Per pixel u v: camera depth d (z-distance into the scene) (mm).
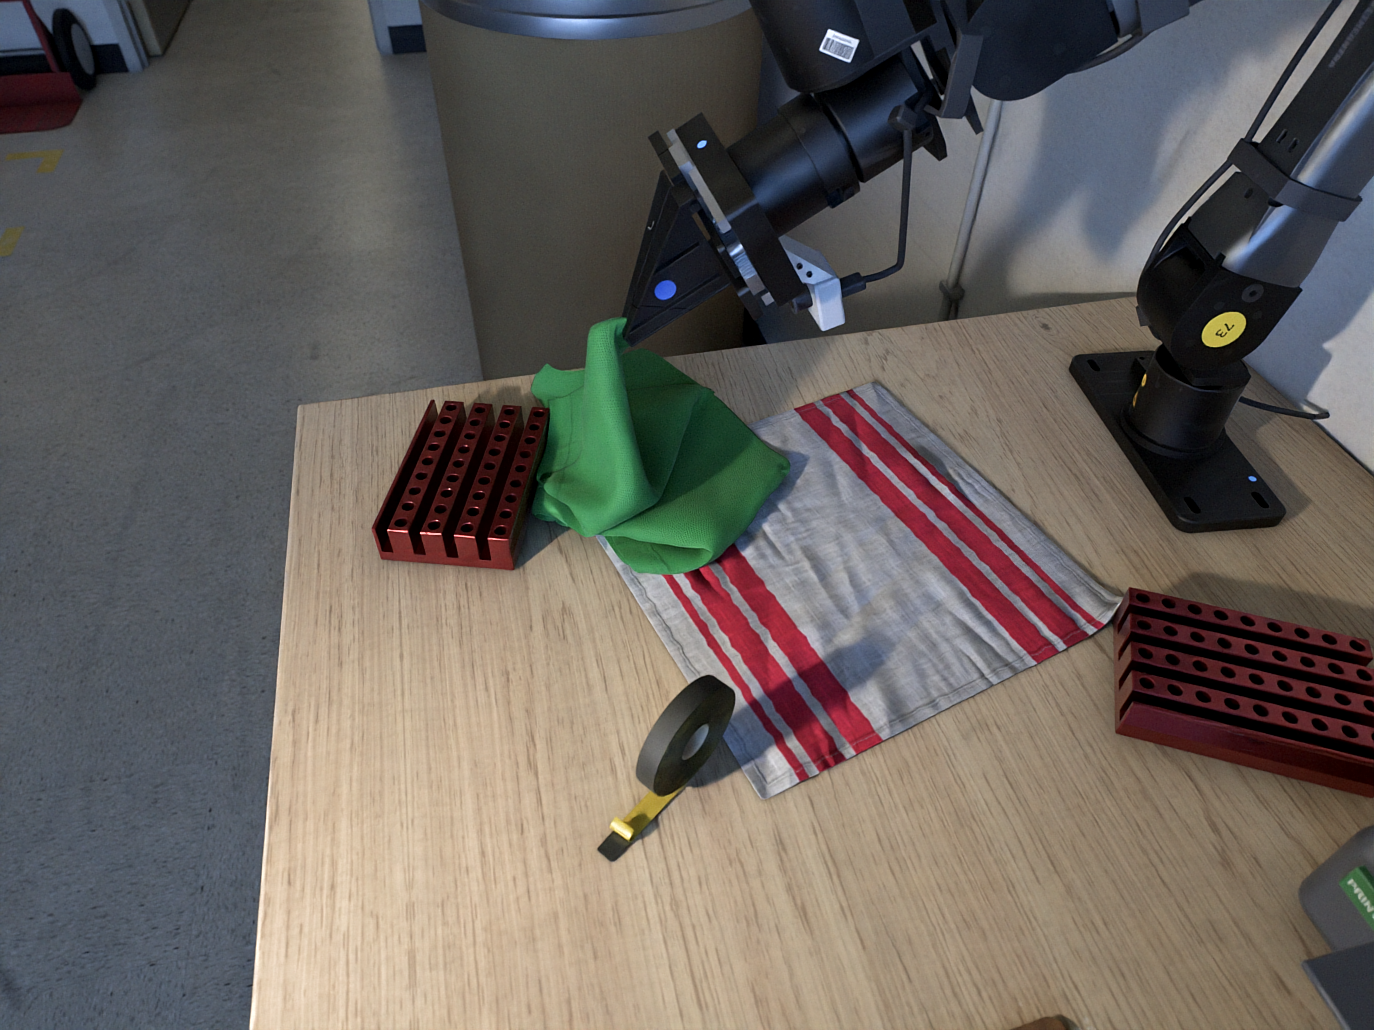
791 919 438
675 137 531
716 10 1383
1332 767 478
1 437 1967
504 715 513
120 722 1490
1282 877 456
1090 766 497
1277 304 574
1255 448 682
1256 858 462
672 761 452
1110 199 899
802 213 511
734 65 1477
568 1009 409
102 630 1617
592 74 1374
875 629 556
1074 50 469
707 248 538
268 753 1455
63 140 2972
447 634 551
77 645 1594
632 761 495
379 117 3134
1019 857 461
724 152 501
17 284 2380
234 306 2326
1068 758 500
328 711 513
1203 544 613
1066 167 956
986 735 509
